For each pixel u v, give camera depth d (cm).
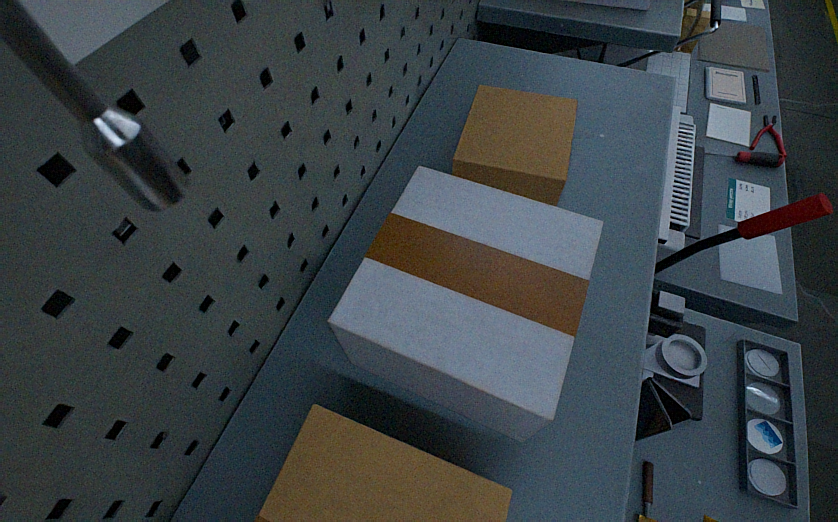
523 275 25.4
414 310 24.6
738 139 108.7
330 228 36.7
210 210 22.1
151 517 25.3
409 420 29.2
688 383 73.3
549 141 36.3
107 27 14.4
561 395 29.5
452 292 25.1
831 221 197.6
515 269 25.6
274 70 23.5
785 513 65.0
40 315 15.5
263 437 29.2
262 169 25.2
